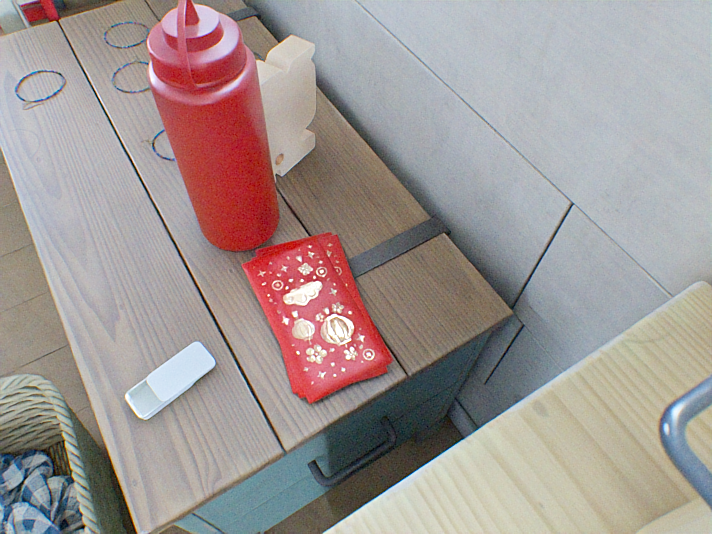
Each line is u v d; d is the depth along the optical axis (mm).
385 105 674
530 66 437
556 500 290
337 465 711
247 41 797
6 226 1170
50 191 630
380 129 715
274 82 539
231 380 508
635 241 422
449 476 296
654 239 405
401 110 645
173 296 556
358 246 596
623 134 388
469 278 576
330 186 644
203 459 468
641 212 405
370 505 289
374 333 535
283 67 549
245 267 566
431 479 295
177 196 630
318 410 494
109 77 746
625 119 381
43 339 1025
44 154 663
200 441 476
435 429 918
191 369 501
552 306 555
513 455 303
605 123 397
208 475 460
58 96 722
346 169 659
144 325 537
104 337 529
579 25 380
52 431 877
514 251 570
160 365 514
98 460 835
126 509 865
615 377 330
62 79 739
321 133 693
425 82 575
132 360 517
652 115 361
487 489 293
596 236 456
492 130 515
